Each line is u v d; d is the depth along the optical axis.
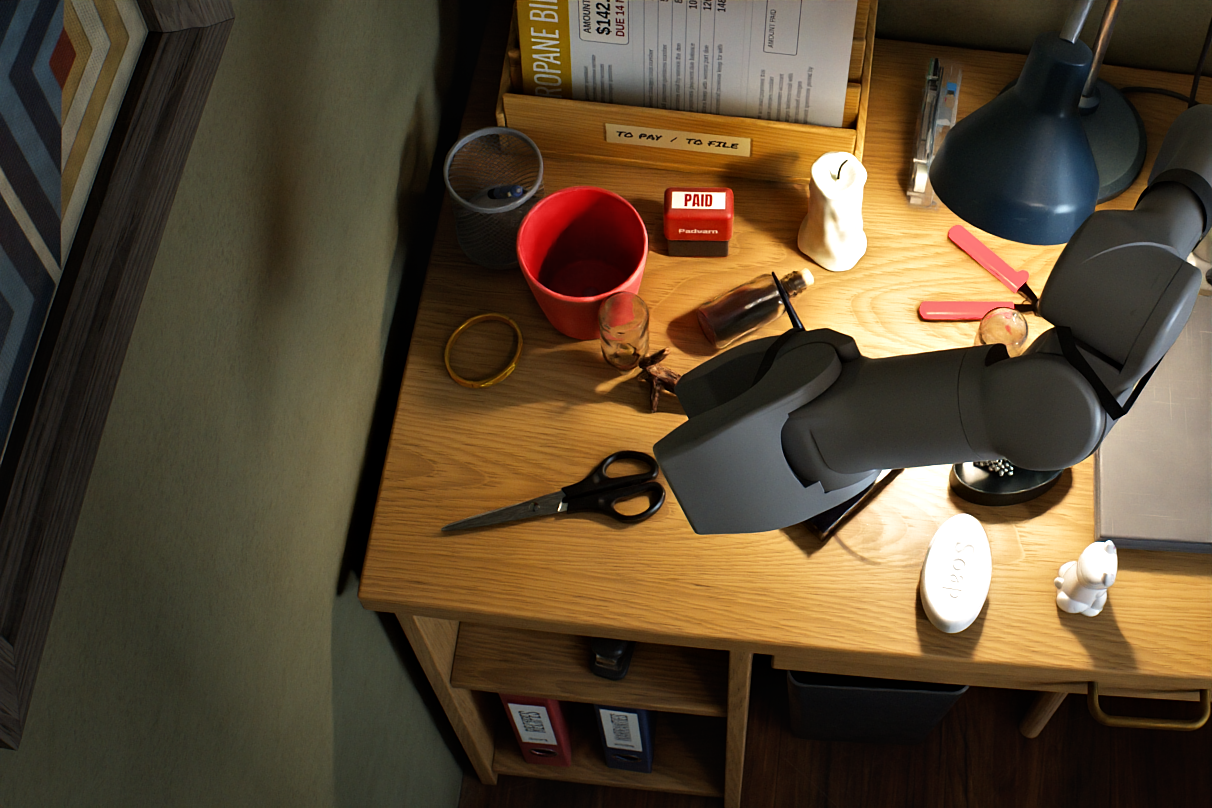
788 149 1.474
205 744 0.983
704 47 1.416
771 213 1.501
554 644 1.610
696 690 1.605
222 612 1.005
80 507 0.715
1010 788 1.997
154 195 0.777
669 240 1.442
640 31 1.404
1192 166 0.979
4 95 0.642
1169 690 1.404
